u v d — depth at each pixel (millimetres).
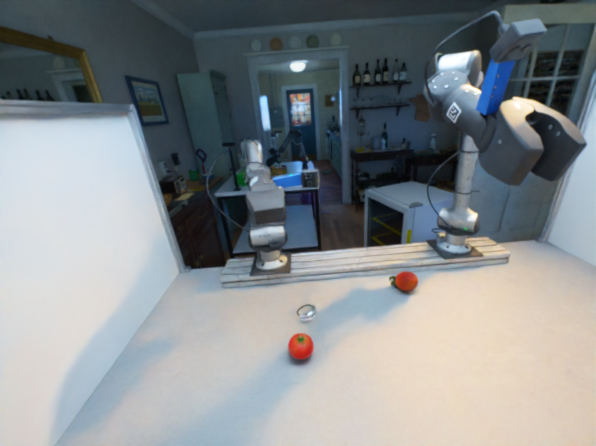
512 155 348
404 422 450
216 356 604
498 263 857
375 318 678
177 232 1520
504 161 362
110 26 1788
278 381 537
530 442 408
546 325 615
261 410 486
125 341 647
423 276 827
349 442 428
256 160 811
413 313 684
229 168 3137
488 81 370
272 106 7294
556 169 355
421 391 497
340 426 451
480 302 703
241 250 2508
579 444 400
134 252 711
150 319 733
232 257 2520
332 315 699
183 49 2944
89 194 575
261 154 940
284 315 712
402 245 938
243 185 2383
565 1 2177
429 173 4036
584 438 406
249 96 3513
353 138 3784
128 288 675
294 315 709
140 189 760
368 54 3354
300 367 563
